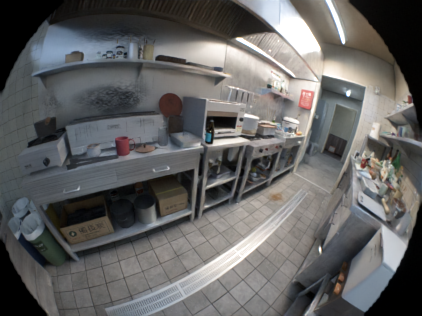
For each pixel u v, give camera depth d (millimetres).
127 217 965
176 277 867
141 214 1031
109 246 967
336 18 621
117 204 981
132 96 1029
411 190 272
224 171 1472
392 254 141
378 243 252
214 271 945
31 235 409
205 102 1002
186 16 832
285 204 1760
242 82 1646
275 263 1008
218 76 1319
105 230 888
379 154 1222
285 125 2278
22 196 612
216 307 689
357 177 767
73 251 694
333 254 544
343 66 1358
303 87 2100
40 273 344
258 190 2007
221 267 1030
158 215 1205
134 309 583
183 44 1043
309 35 1073
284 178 2417
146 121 888
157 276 847
